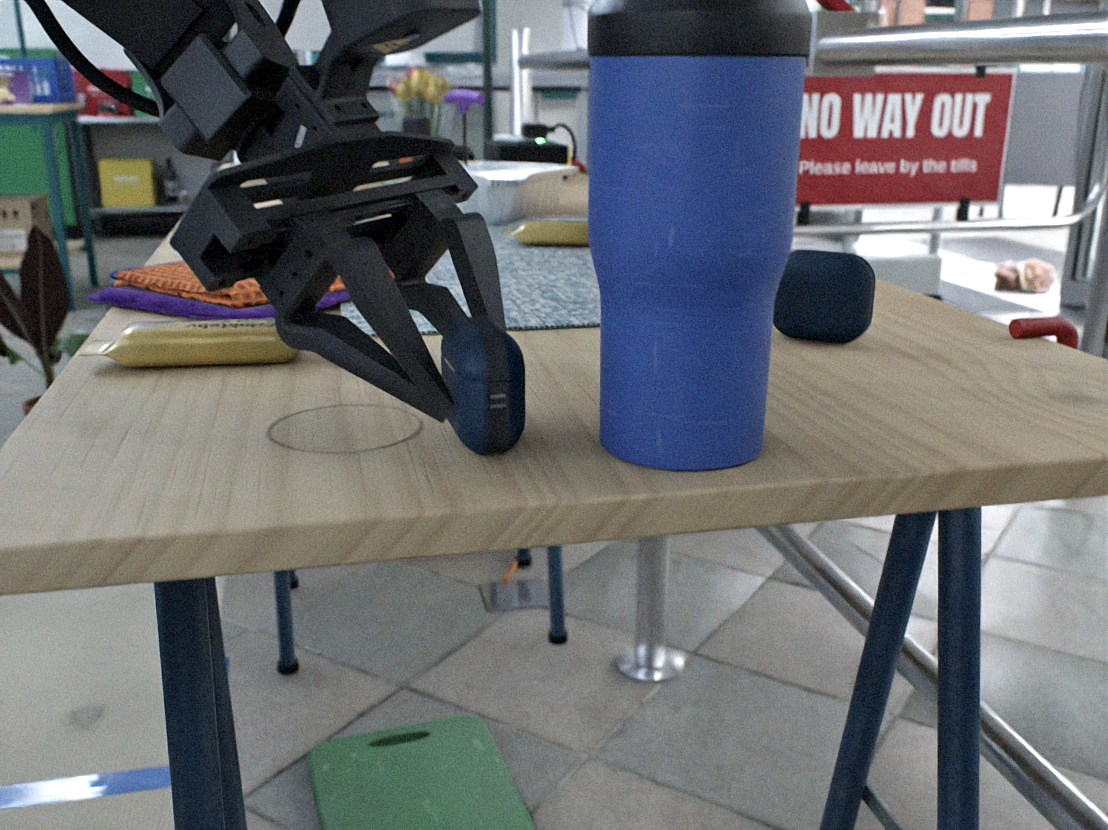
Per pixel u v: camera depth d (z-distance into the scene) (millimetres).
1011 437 459
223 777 649
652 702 1627
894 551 690
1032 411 495
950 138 2215
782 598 1952
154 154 6277
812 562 1098
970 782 643
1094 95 4086
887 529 2249
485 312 465
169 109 460
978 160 2244
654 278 393
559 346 608
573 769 1472
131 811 1378
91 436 455
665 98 371
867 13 1005
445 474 414
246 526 367
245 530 366
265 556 370
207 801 547
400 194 466
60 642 1784
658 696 1643
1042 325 628
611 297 413
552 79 4335
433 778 1405
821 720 1584
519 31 2377
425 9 389
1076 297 4253
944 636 639
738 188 379
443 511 381
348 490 398
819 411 493
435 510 381
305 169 430
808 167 2165
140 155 6262
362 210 448
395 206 464
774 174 385
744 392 413
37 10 436
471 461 428
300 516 375
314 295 433
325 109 431
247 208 400
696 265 386
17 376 3341
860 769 776
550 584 1782
